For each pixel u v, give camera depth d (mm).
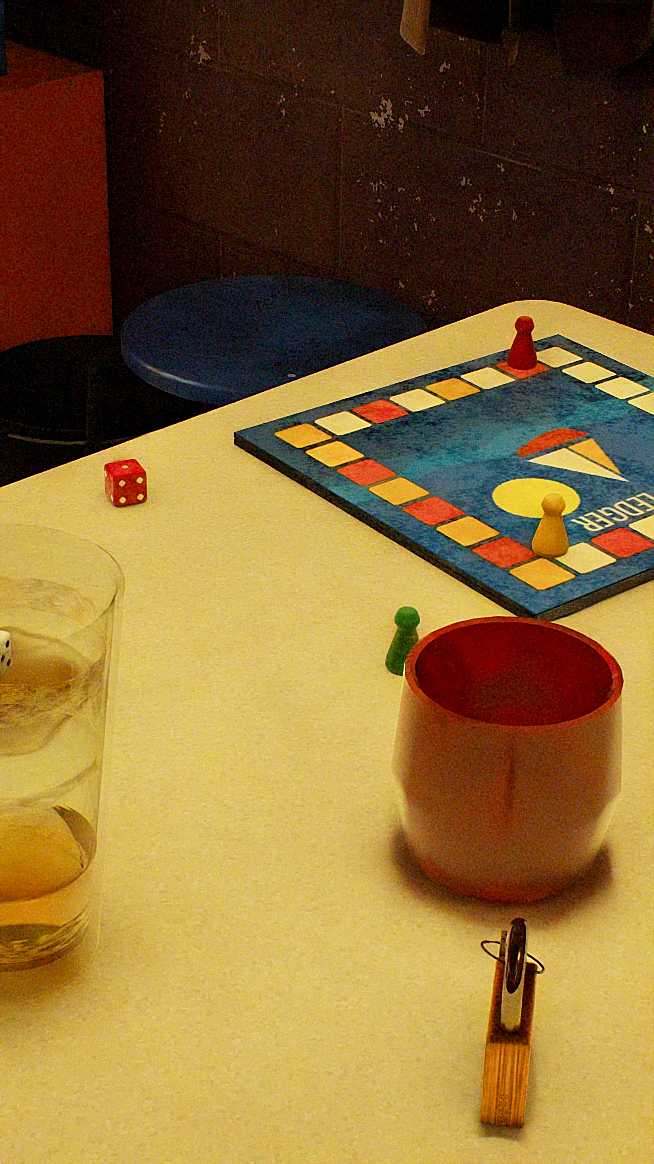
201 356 1951
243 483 1045
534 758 828
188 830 781
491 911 741
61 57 2485
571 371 1161
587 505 1013
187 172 2390
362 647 903
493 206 2045
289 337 1997
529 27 1848
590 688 876
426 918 737
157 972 708
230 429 1102
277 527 1003
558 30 1785
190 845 773
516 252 2042
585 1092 660
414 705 862
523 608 923
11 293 2467
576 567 956
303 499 1030
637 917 739
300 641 907
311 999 697
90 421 2048
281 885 752
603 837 782
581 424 1098
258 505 1023
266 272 2343
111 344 2488
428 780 813
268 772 816
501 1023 631
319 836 779
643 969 714
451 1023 688
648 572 956
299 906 741
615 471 1047
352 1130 643
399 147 2116
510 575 948
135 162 2457
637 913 741
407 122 2095
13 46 2527
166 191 2431
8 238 2433
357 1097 656
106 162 2496
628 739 842
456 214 2087
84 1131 641
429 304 2161
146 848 771
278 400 1137
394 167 2131
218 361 1941
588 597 935
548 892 751
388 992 701
